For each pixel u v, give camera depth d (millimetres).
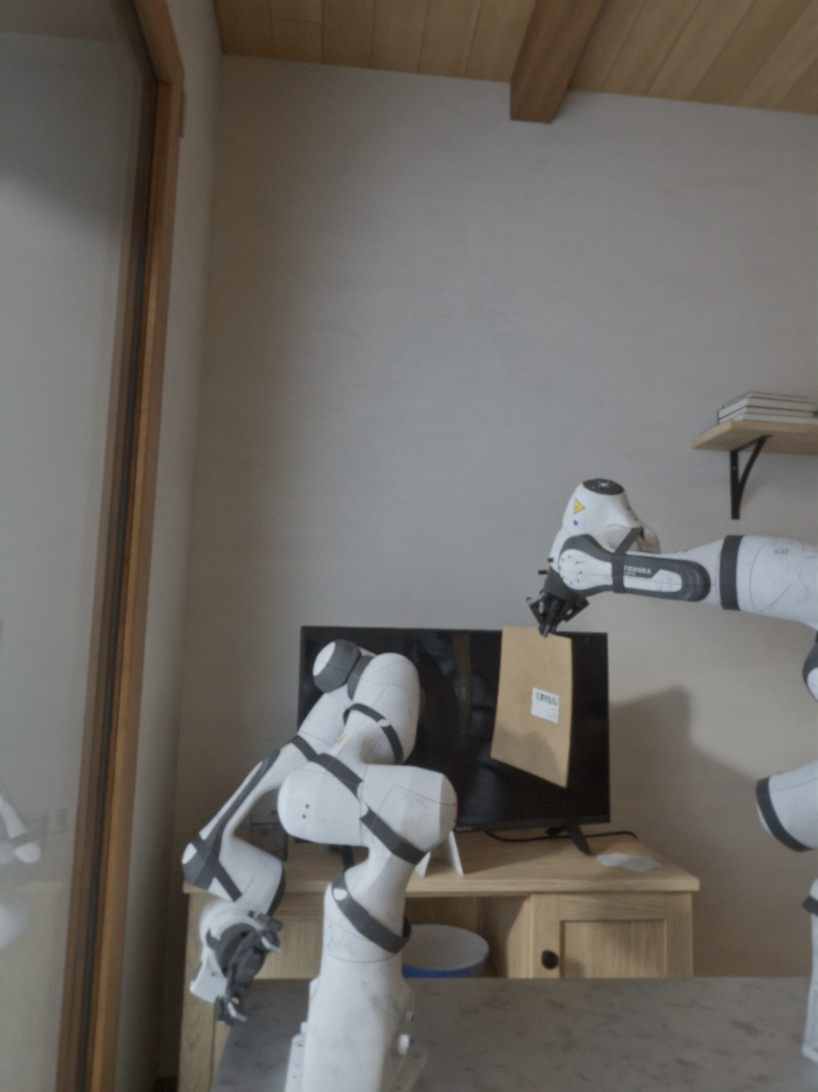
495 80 2066
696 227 2080
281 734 1809
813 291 2094
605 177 2070
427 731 1598
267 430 1892
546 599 1377
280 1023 1101
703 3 1800
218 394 1890
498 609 1898
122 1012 1362
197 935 1377
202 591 1829
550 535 1935
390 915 1012
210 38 1826
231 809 1296
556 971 1434
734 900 1872
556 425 1971
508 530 1925
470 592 1896
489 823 1618
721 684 1934
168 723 1659
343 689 1317
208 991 1171
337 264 1962
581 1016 1147
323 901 1406
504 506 1931
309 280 1949
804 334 2075
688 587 1035
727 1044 1078
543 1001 1192
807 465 2030
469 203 2020
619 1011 1166
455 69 2030
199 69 1710
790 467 2025
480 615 1892
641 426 1995
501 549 1917
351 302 1954
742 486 1965
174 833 1758
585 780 1697
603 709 1730
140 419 1306
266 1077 965
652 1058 1036
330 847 1601
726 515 1990
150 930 1563
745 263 2083
